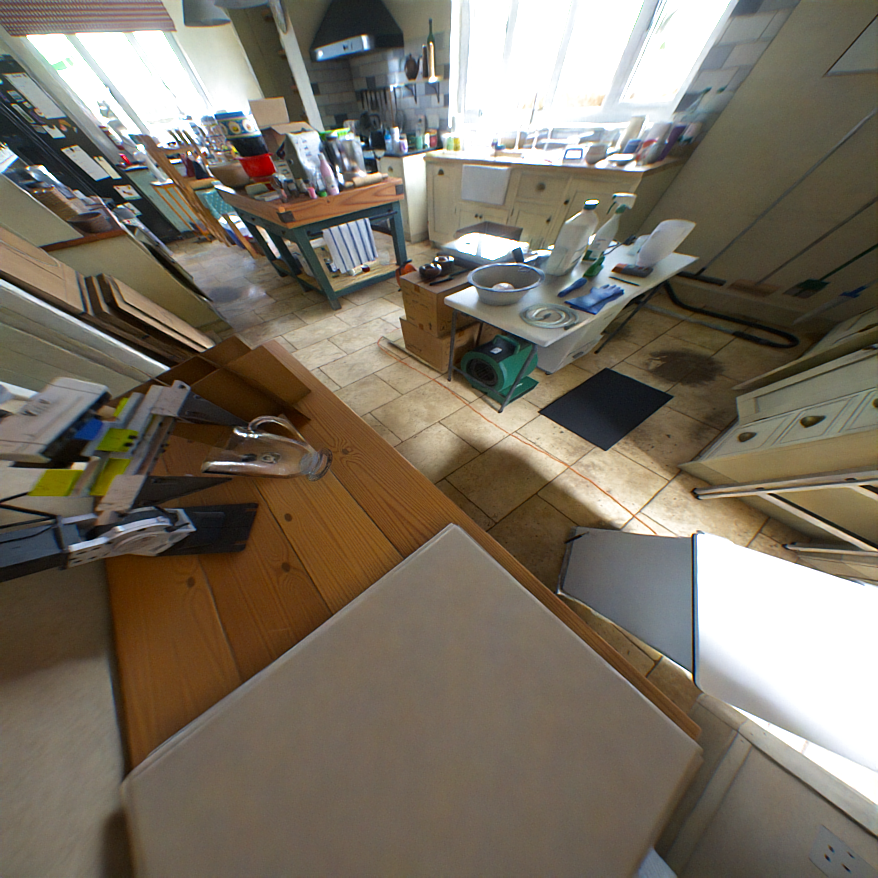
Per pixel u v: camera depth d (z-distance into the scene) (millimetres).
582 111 1806
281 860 257
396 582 395
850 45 1072
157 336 1425
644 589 630
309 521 493
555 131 1908
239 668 373
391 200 1855
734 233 1671
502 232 1608
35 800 270
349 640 357
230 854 262
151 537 363
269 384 584
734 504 1120
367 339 2060
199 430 512
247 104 3588
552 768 280
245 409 571
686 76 1448
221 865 258
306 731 309
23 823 257
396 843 259
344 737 304
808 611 473
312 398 694
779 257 1616
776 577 507
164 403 238
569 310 918
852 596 482
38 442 160
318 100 2686
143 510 373
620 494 1180
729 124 1409
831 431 771
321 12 2292
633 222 1839
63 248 1433
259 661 374
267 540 477
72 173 2970
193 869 258
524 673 326
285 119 2018
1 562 261
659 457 1277
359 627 365
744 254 1706
